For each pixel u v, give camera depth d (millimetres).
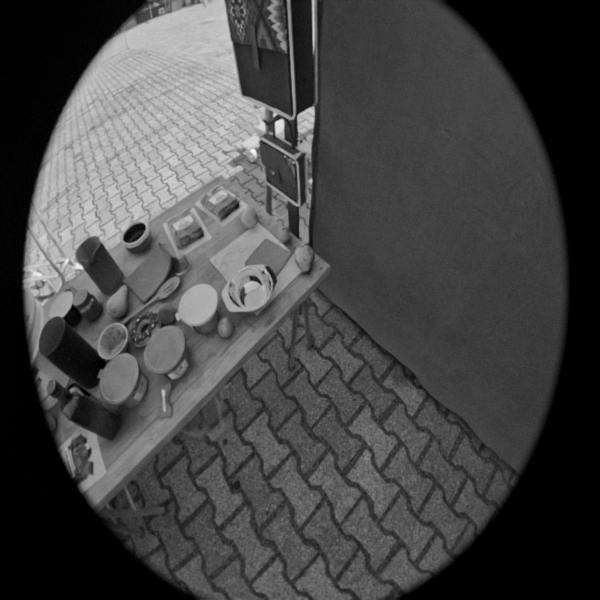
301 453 1123
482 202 635
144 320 758
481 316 801
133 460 571
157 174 2430
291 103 650
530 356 702
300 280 864
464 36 468
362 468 1080
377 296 1181
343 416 1205
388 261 1019
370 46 632
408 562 865
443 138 623
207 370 701
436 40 528
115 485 536
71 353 566
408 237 872
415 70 606
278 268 882
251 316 793
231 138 2762
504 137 512
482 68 473
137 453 581
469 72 506
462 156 605
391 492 1020
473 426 1078
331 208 1105
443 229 753
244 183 2274
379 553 897
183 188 2267
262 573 875
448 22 482
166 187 2294
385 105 702
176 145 2748
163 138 2877
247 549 922
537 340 659
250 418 1211
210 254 941
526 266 613
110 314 766
